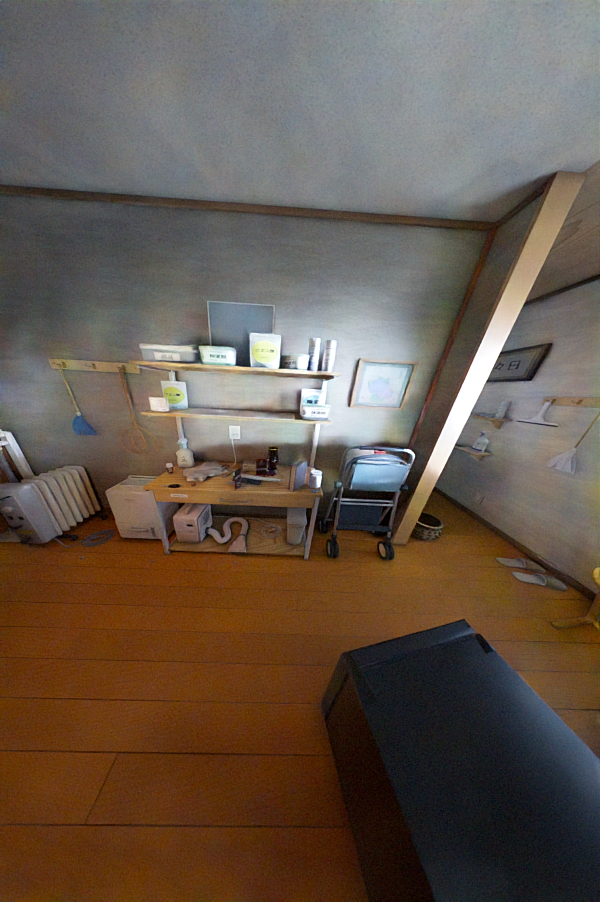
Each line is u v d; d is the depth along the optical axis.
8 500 1.059
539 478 1.411
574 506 1.231
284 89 0.533
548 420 1.390
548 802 0.349
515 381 1.616
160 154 0.702
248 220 0.903
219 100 0.561
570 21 0.417
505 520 1.599
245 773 0.567
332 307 1.043
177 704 0.682
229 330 1.020
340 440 1.367
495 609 1.052
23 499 1.079
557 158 0.650
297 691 0.727
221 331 1.027
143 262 0.966
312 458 1.379
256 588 1.092
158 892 0.429
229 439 1.365
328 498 1.582
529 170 0.687
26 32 0.467
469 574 1.254
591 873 0.297
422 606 1.047
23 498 1.078
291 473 1.034
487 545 1.515
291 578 1.162
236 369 0.884
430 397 1.222
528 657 0.861
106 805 0.514
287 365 0.979
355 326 1.079
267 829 0.497
